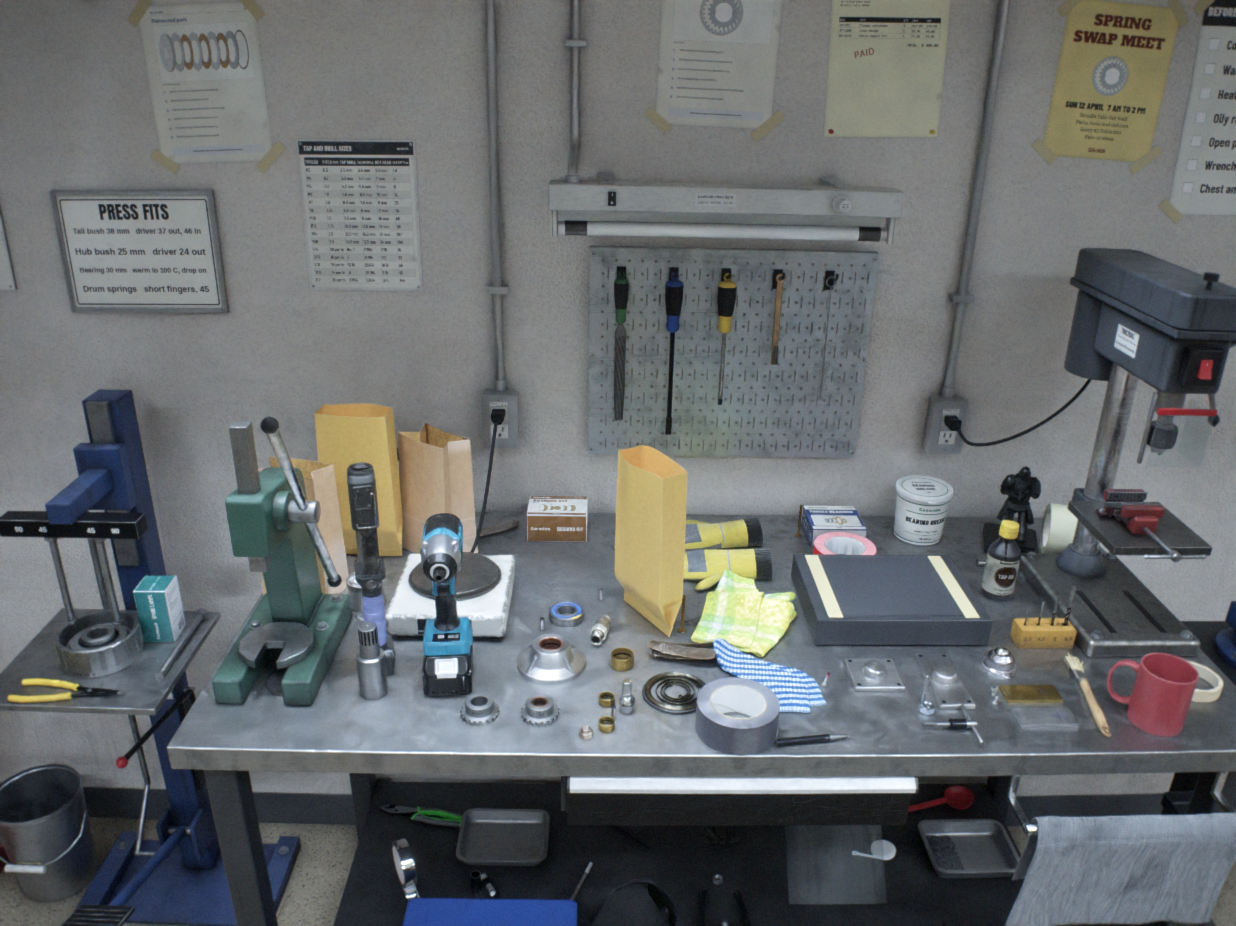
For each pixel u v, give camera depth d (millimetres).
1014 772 1384
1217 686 1492
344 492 1806
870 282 1878
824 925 1950
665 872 2077
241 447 1339
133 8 1683
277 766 1363
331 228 1841
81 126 1760
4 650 2214
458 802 2261
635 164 1805
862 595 1672
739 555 1829
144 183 1804
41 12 1681
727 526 1936
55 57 1712
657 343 1922
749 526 1932
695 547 1910
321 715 1426
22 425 1993
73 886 2171
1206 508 2104
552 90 1751
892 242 1718
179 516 2081
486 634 1608
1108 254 1672
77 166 1789
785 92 1757
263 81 1735
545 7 1695
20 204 1814
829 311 1900
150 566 1945
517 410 1994
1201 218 1852
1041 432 2027
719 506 2086
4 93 1734
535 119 1771
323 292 1892
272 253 1860
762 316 1903
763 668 1545
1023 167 1812
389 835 2158
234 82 1735
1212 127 1783
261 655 1481
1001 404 2001
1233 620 1789
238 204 1823
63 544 2105
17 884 2200
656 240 1861
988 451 2043
